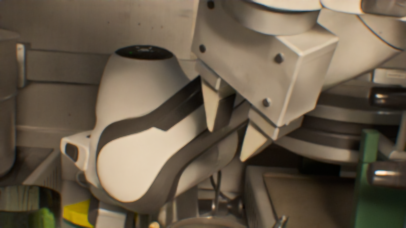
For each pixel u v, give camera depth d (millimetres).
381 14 328
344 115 748
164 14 1155
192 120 540
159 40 1165
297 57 341
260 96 379
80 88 1186
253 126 407
